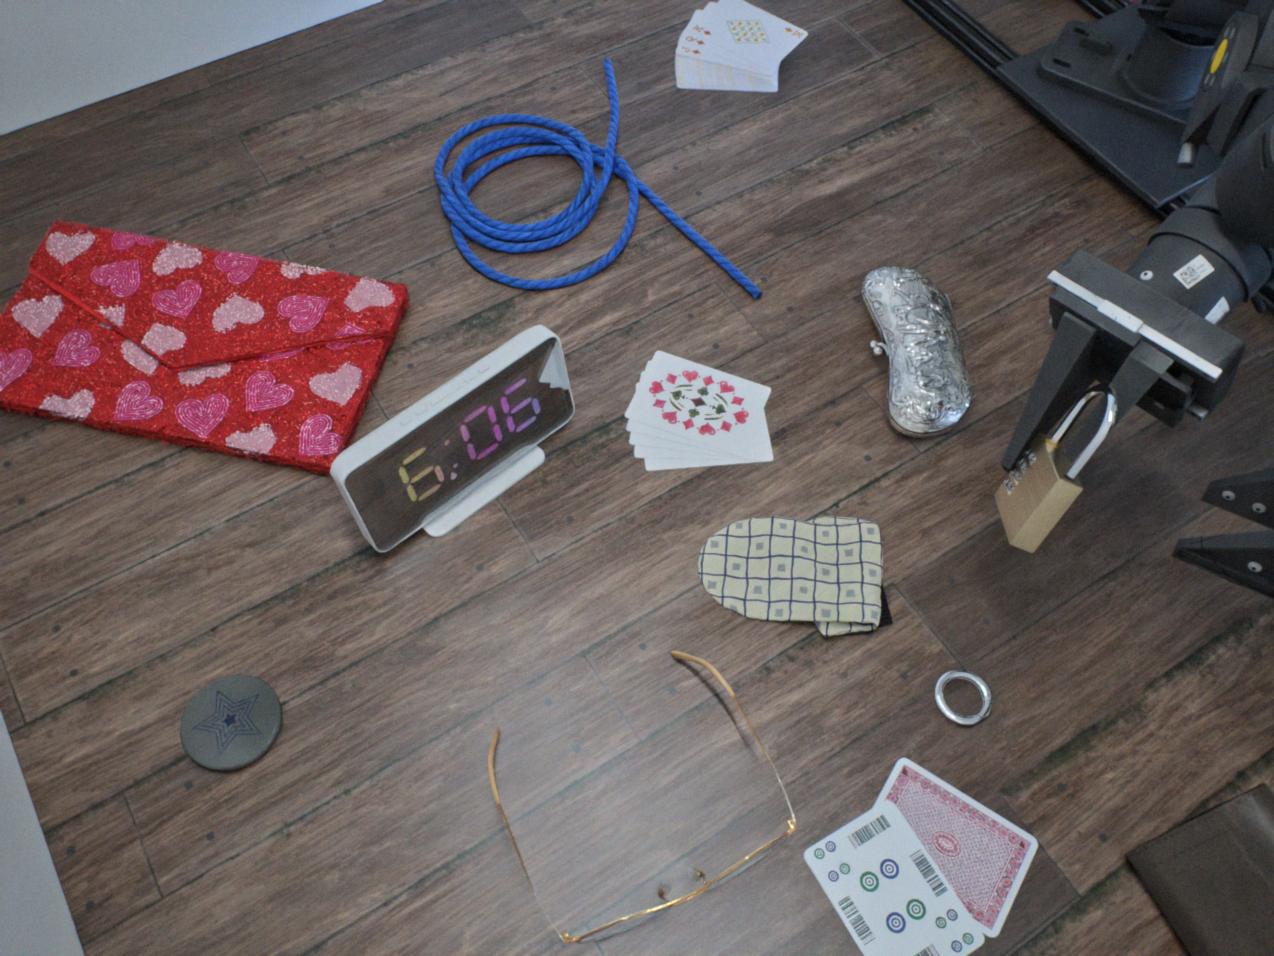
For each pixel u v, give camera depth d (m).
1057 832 0.609
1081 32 0.919
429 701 0.641
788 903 0.587
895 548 0.699
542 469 0.725
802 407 0.755
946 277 0.820
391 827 0.603
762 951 0.574
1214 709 0.648
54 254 0.789
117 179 0.855
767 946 0.575
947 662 0.660
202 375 0.744
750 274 0.818
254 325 0.760
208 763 0.612
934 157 0.886
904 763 0.627
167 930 0.574
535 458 0.726
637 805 0.612
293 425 0.724
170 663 0.650
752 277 0.816
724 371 0.770
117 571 0.681
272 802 0.609
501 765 0.622
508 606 0.673
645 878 0.592
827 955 0.574
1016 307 0.806
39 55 0.846
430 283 0.807
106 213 0.837
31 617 0.664
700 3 0.983
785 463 0.731
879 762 0.627
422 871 0.591
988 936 0.580
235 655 0.653
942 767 0.626
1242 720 0.645
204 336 0.754
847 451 0.737
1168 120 0.865
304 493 0.712
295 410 0.731
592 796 0.614
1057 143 0.897
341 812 0.607
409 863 0.594
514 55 0.941
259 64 0.929
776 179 0.870
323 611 0.669
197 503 0.707
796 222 0.846
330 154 0.875
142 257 0.790
